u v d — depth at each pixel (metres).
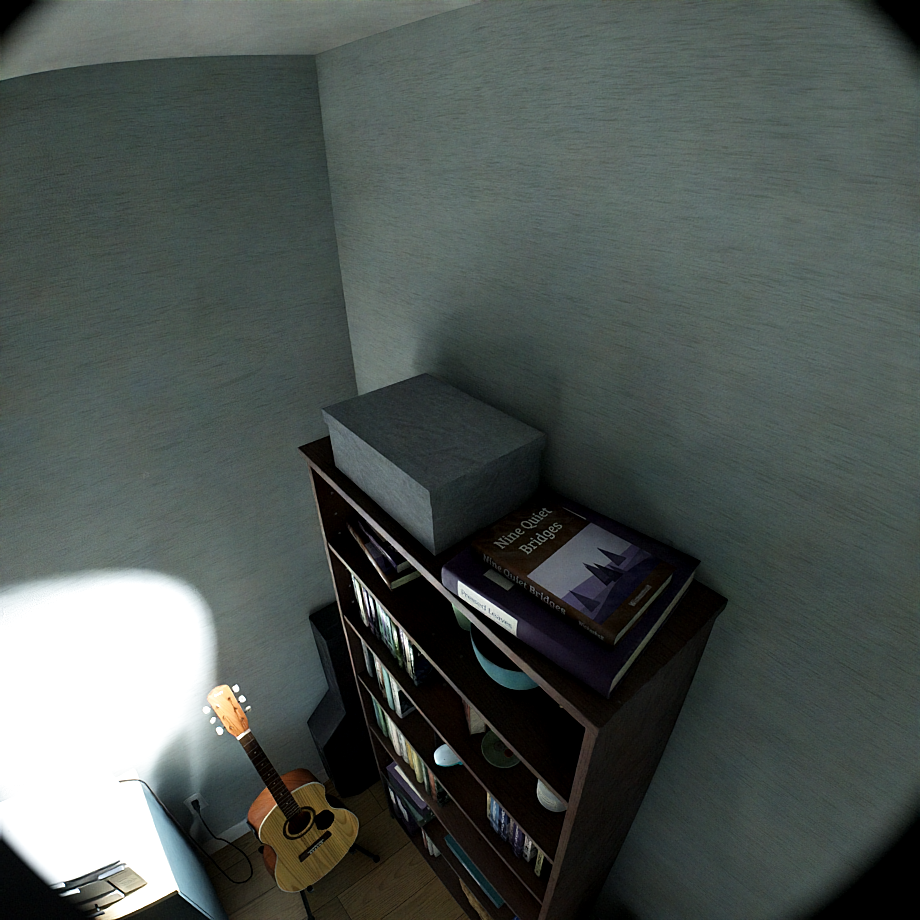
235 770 1.926
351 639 1.531
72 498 1.212
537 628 0.690
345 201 1.293
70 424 1.152
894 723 0.620
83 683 1.397
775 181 0.546
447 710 1.208
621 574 0.728
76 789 1.338
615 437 0.867
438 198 1.011
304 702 2.026
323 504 1.276
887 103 0.430
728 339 0.658
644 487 0.854
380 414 1.023
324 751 1.964
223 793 1.933
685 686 0.866
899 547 0.564
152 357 1.218
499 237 0.919
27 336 1.031
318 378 1.526
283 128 1.201
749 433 0.678
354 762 2.122
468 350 1.104
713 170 0.596
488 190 0.899
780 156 0.532
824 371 0.576
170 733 1.662
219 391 1.356
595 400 0.873
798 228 0.545
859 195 0.485
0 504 1.107
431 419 0.998
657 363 0.755
